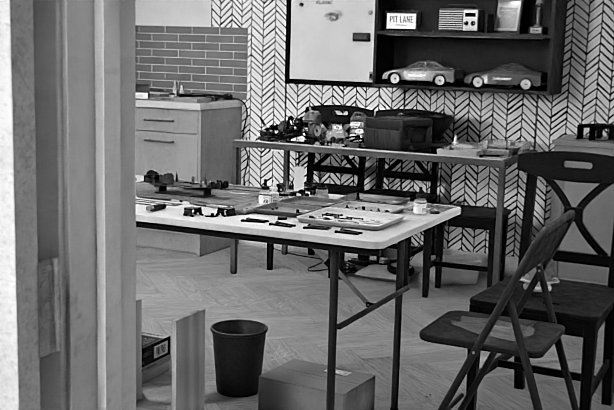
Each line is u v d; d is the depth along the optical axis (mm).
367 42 5941
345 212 3247
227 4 6318
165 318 4750
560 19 5325
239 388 3725
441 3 5724
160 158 6119
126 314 1199
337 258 2986
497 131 5694
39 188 1083
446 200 5880
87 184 1111
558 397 3824
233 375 3713
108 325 1150
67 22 1056
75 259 1105
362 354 4284
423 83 5632
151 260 5965
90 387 1151
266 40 6237
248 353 3700
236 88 6370
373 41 5924
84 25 1080
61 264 1094
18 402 1033
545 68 5525
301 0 6085
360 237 2880
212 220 3084
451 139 5816
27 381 1045
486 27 5430
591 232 5132
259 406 3574
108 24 1097
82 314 1125
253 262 5984
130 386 1221
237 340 3678
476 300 3400
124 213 1177
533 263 2925
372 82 5687
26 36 996
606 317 3512
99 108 1107
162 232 6259
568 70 5480
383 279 5597
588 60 5428
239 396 3733
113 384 1169
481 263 5826
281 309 4962
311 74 6124
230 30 6331
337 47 6026
